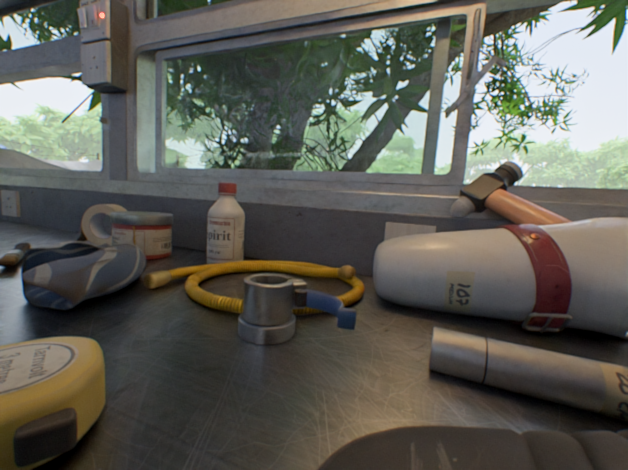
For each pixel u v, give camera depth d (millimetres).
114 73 660
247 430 148
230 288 374
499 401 184
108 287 310
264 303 235
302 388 184
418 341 260
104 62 646
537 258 277
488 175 425
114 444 135
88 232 585
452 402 180
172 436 142
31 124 17268
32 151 18854
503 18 2862
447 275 299
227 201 467
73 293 268
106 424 147
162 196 633
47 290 288
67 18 4983
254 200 595
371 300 363
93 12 635
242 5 573
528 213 367
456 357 198
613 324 265
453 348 200
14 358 138
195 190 648
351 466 88
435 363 204
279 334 238
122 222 480
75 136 20023
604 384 169
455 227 429
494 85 6458
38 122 18091
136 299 316
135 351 214
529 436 97
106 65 646
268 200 583
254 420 155
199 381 185
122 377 184
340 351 233
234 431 147
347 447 96
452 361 199
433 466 85
